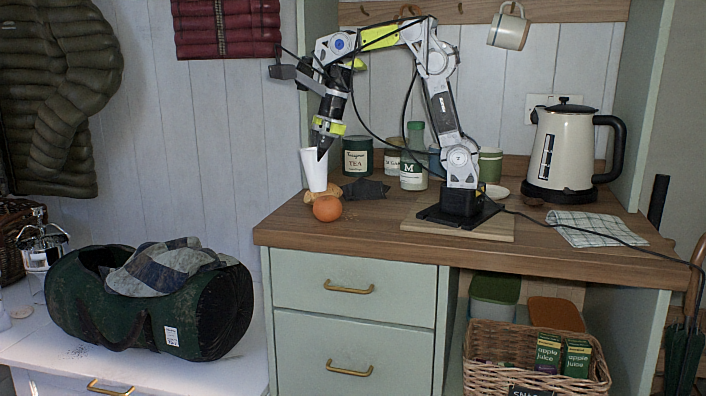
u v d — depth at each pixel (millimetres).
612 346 1147
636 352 977
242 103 1598
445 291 992
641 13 1124
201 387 1180
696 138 1295
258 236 1037
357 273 1034
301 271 1070
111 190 1846
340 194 1199
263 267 1093
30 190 1820
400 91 1452
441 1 1334
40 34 1640
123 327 1245
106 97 1621
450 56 963
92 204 1890
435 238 973
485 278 1396
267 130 1603
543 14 1278
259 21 1421
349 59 1464
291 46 1500
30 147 1691
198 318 1170
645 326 938
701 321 1362
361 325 1070
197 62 1599
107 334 1266
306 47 1204
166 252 1220
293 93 1543
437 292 1052
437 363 1046
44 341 1366
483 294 1307
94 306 1248
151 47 1627
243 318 1318
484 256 917
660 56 1006
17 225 1619
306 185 1305
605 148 1350
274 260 1080
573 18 1263
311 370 1142
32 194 1824
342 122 1010
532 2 1277
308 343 1122
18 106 1720
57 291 1278
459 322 1447
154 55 1632
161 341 1220
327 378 1137
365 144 1392
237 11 1426
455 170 1015
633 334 1004
